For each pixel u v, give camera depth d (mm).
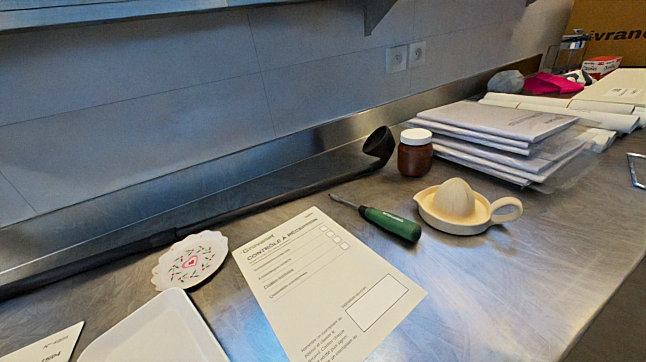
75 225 575
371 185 625
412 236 426
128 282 462
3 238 520
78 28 474
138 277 469
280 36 658
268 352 320
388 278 386
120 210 609
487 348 288
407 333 315
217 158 685
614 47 1130
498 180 557
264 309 372
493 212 436
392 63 852
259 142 741
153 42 535
